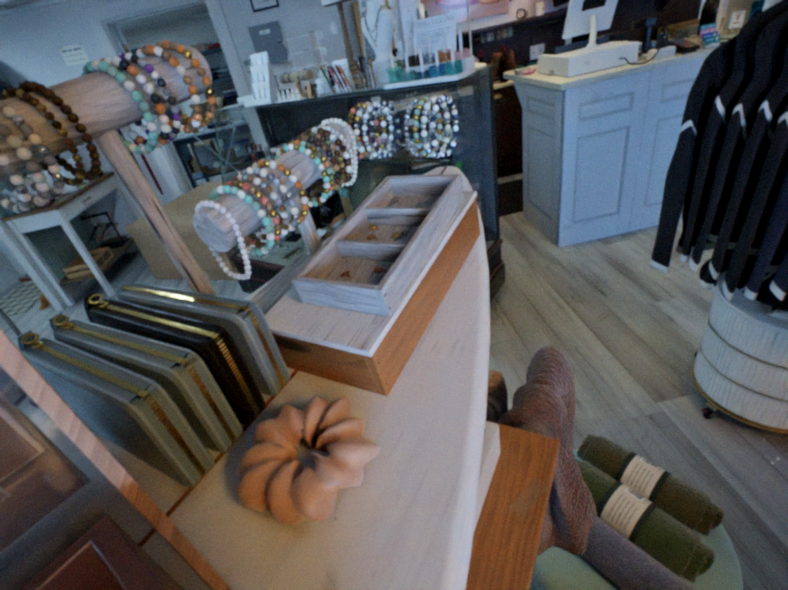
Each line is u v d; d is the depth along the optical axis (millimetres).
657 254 1588
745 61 1179
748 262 1483
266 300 506
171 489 334
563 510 567
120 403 282
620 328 2150
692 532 880
